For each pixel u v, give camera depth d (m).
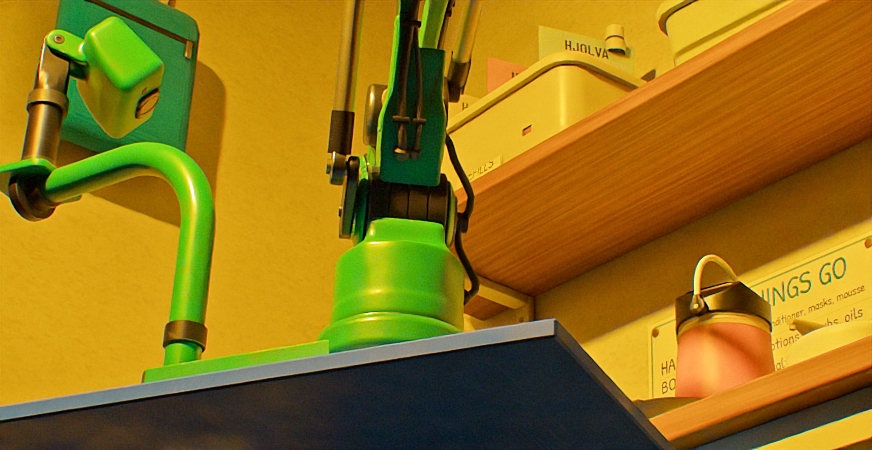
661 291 1.902
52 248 1.925
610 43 1.977
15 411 1.116
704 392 1.462
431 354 1.006
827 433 1.176
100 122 1.573
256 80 2.196
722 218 1.865
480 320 2.139
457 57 1.467
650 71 2.043
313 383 1.046
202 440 1.132
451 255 1.266
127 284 1.969
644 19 2.085
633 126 1.732
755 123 1.719
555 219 1.901
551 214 1.892
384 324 1.211
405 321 1.212
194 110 2.117
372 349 1.024
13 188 1.468
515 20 2.299
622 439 1.103
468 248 1.967
